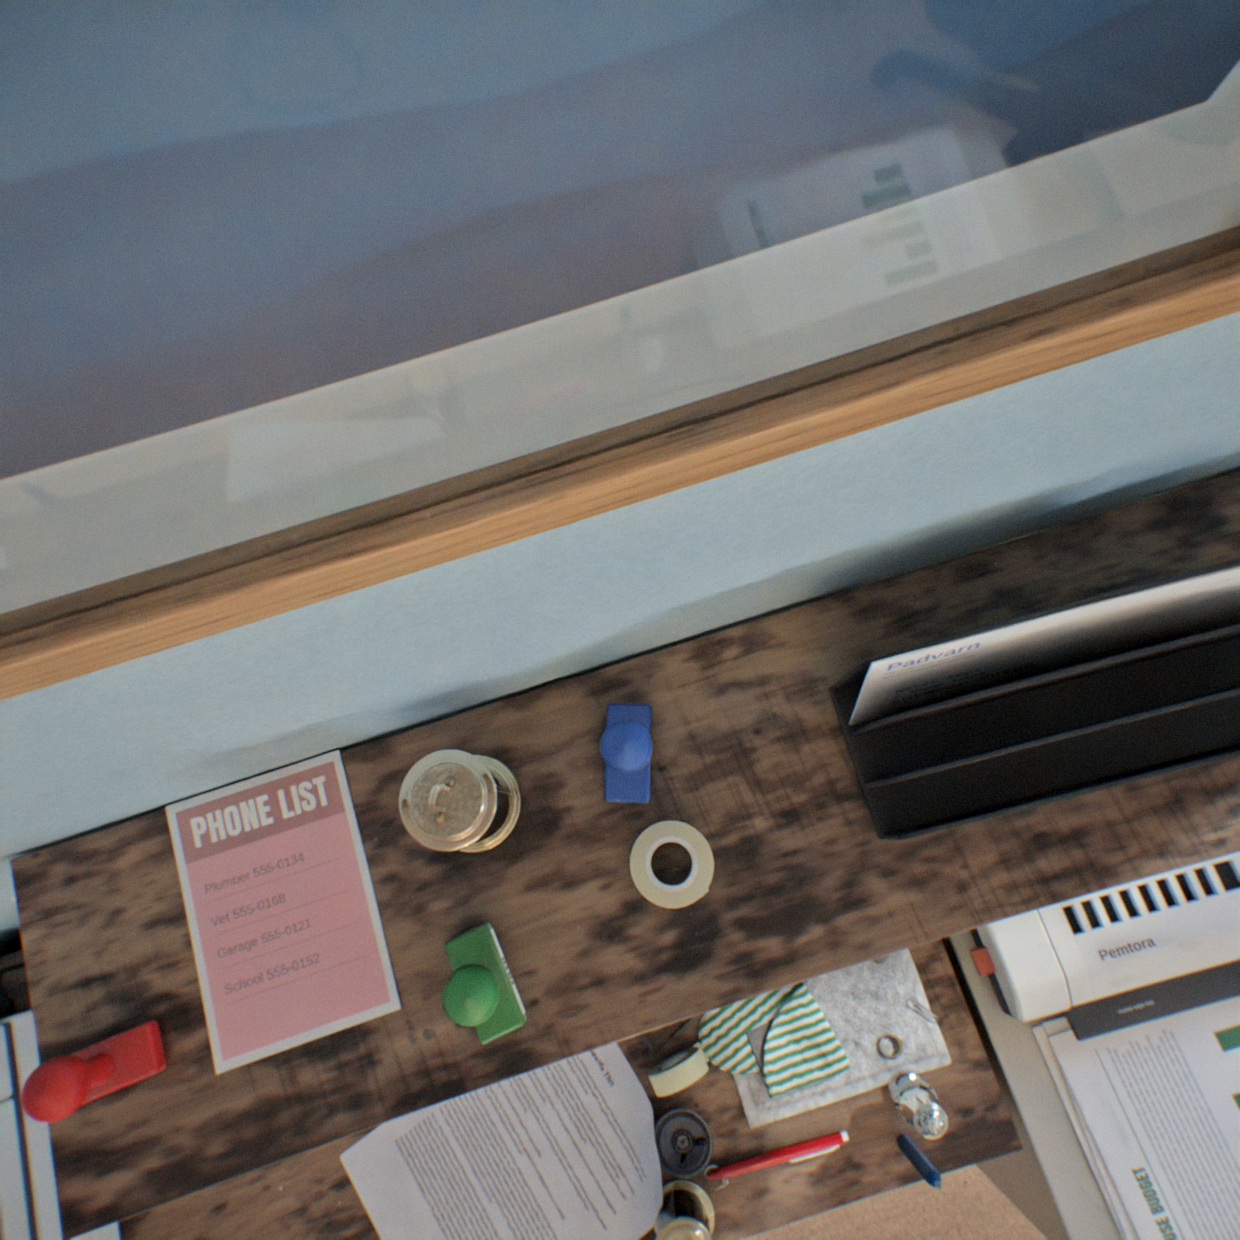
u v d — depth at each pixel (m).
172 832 0.648
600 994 0.617
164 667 0.378
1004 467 0.482
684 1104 1.028
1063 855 0.622
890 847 0.627
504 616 0.462
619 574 0.453
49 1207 0.933
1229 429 0.554
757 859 0.629
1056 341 0.263
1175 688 0.635
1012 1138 1.010
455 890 0.634
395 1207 1.021
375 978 0.624
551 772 0.646
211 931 0.634
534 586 0.428
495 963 0.607
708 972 0.617
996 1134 1.011
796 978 0.614
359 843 0.641
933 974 1.043
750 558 0.502
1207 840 0.621
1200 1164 1.012
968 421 0.393
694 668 0.656
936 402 0.280
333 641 0.414
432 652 0.486
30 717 0.387
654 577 0.479
